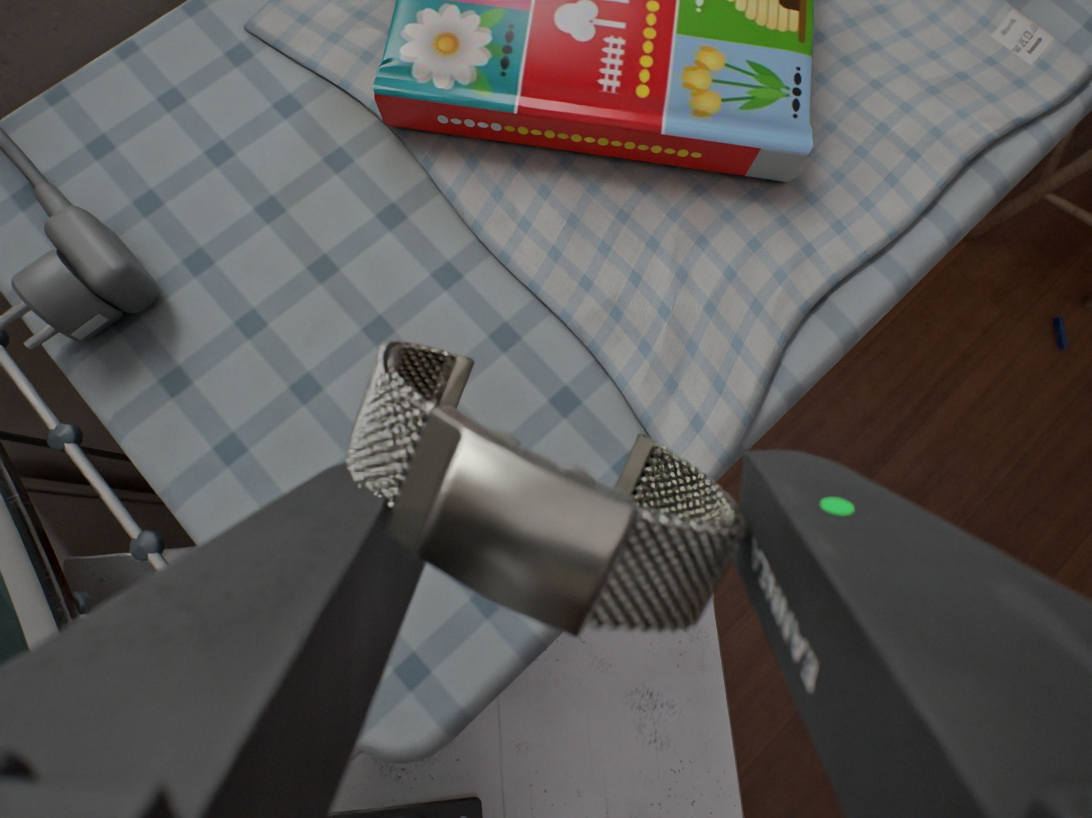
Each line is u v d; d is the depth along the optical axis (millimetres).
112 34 414
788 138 268
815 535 82
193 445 255
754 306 277
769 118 269
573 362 270
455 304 274
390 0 308
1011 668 59
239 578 76
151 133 288
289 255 276
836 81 308
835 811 1027
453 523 87
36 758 52
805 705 81
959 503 1157
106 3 397
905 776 57
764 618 99
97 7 395
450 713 236
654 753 320
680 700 326
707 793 317
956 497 1159
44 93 293
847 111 304
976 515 1153
